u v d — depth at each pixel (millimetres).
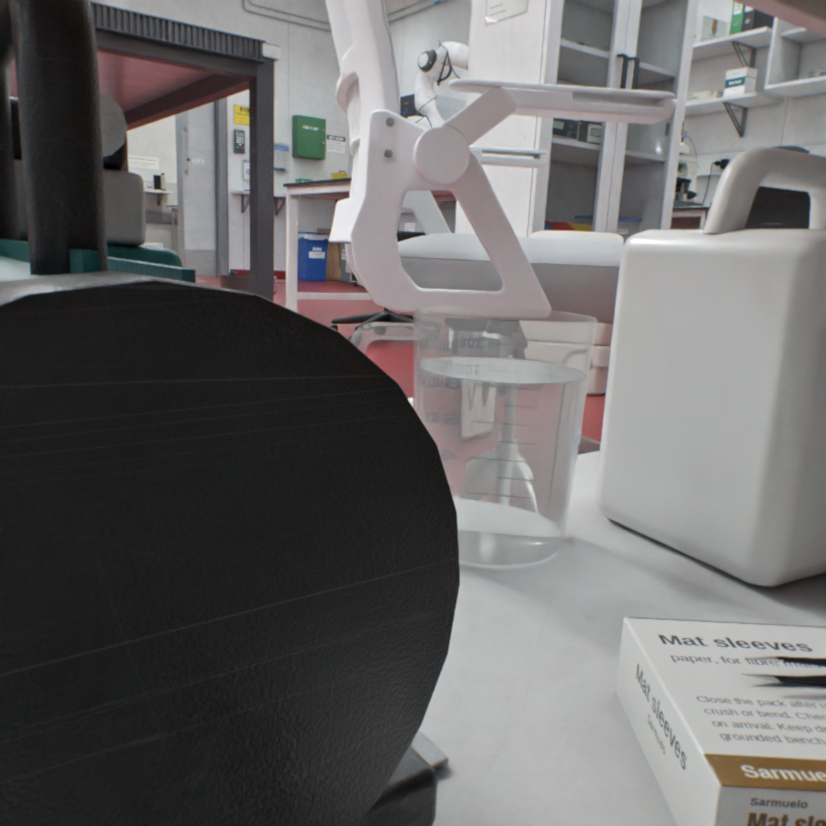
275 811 154
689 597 411
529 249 1096
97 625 124
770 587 429
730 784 214
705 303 431
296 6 8302
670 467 462
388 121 984
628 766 272
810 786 215
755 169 425
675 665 275
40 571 117
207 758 142
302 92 8538
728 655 284
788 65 4598
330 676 155
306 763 156
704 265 430
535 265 1072
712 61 5143
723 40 4749
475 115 953
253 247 1787
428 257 1058
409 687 169
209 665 138
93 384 116
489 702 306
